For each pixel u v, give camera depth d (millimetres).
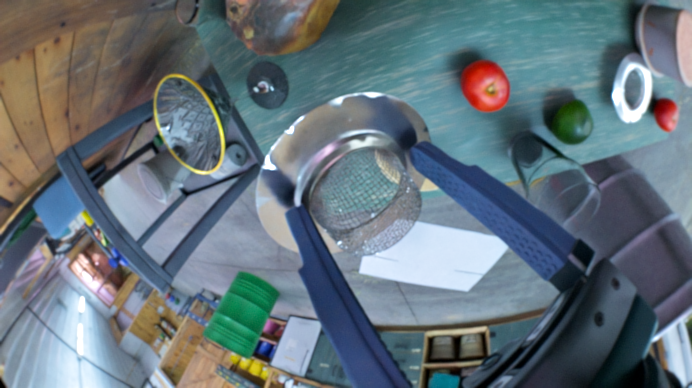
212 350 2999
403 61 259
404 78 272
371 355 51
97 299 4687
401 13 222
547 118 239
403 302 1762
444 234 1156
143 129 1282
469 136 295
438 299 1623
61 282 2867
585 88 189
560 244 57
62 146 473
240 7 172
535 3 156
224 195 692
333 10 229
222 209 666
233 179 969
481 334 1785
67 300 2483
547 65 198
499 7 180
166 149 958
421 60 252
